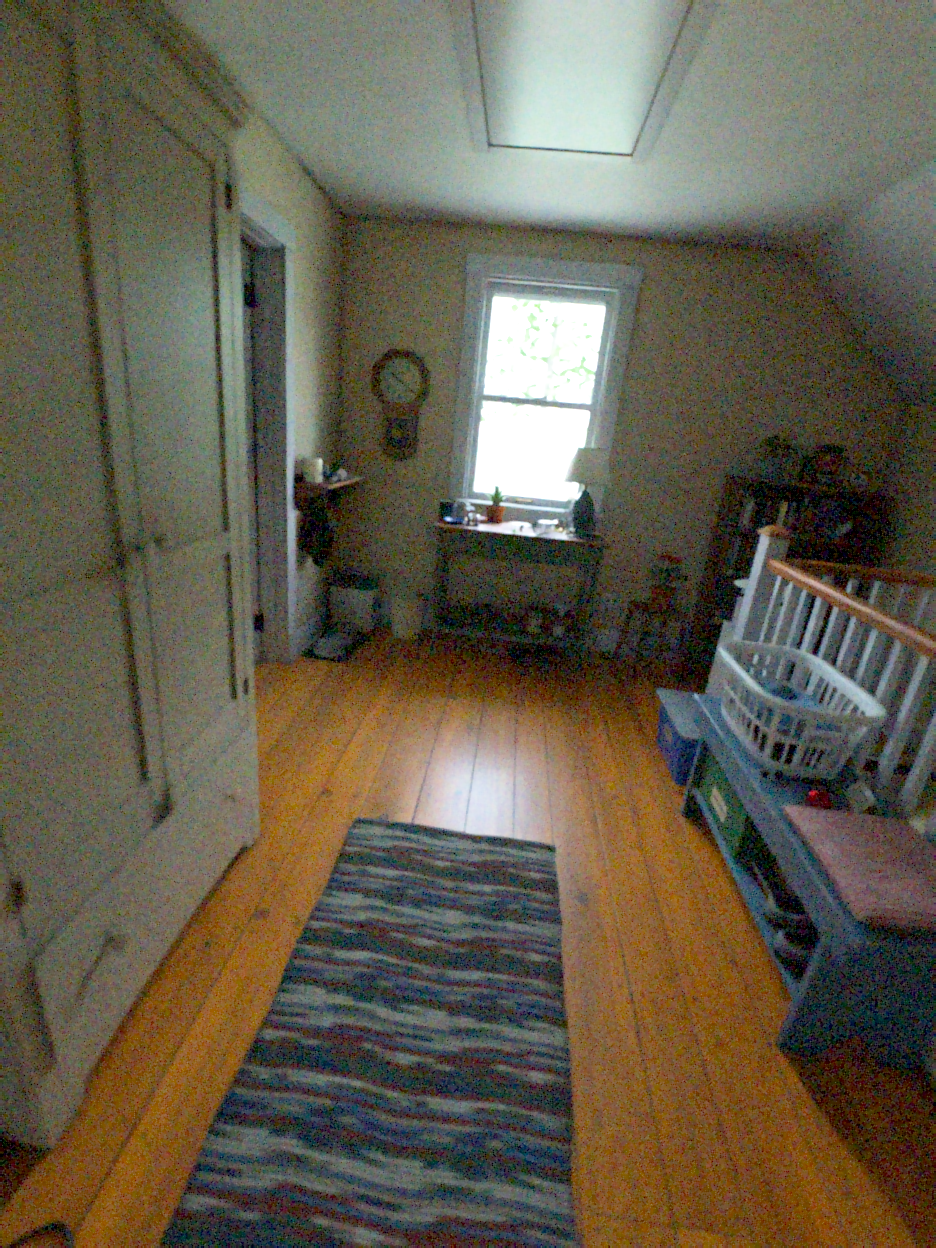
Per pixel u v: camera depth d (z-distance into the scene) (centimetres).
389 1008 130.3
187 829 133.2
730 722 182.4
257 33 163.7
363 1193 97.7
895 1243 97.4
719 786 187.0
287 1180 98.4
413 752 235.5
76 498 88.8
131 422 98.4
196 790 135.3
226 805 152.6
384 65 173.6
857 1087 122.8
